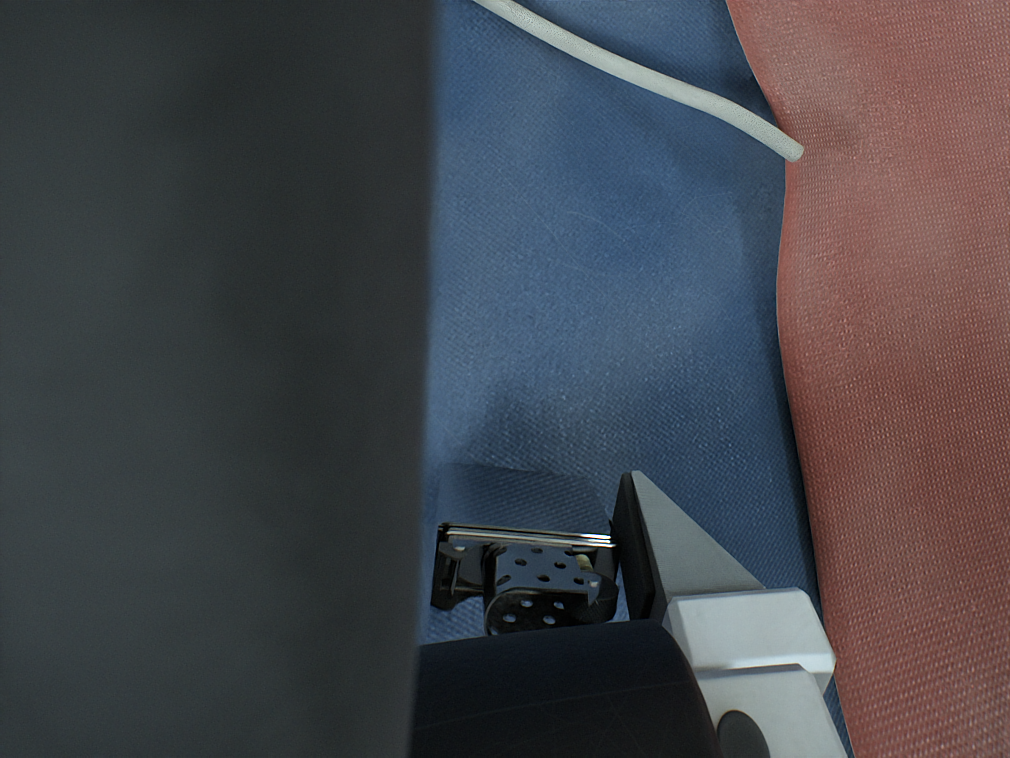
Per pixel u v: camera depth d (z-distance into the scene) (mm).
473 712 54
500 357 151
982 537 184
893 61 183
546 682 58
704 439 164
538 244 154
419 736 53
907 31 184
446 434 147
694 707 56
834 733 75
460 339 149
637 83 152
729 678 77
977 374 187
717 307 167
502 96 153
